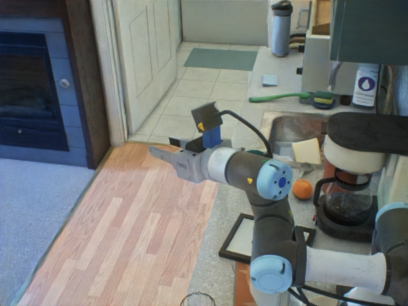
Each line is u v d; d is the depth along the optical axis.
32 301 2.435
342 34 1.213
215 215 1.523
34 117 3.264
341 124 1.328
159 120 3.789
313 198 1.422
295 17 2.775
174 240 2.749
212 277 1.325
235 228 1.447
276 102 2.079
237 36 4.857
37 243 2.757
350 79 2.039
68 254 2.683
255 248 0.785
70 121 3.138
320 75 2.056
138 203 3.011
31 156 3.369
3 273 2.586
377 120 1.340
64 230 2.836
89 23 2.992
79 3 2.838
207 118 0.861
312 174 1.676
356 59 1.241
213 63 4.577
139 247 2.712
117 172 3.269
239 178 0.824
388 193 1.327
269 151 0.837
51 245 2.739
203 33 4.910
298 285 0.762
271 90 2.166
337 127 1.316
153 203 3.007
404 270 0.748
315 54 2.010
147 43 3.610
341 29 1.214
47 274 2.573
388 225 0.834
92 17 3.020
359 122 1.334
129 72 3.385
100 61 3.164
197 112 0.855
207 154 0.880
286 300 1.112
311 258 0.765
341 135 1.285
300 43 2.683
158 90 3.955
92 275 2.560
